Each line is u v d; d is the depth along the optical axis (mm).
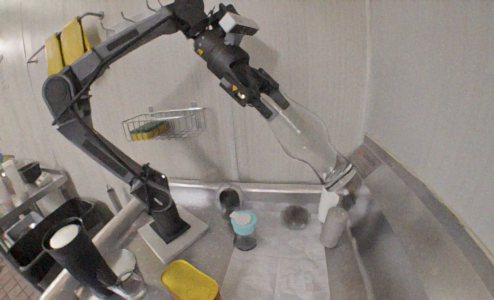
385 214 254
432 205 180
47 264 487
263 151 545
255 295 286
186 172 642
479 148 109
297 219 414
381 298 208
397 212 235
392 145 305
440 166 174
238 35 288
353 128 455
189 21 273
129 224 462
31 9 464
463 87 124
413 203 216
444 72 151
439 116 173
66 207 820
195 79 494
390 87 296
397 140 287
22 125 849
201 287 239
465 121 128
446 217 149
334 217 330
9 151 1137
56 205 1169
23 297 727
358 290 256
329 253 348
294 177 559
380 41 301
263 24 397
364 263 296
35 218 1202
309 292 276
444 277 115
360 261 309
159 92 534
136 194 334
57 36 454
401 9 204
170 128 580
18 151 1040
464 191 128
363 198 346
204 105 523
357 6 322
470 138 122
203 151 590
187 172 641
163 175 421
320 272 310
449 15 114
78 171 830
